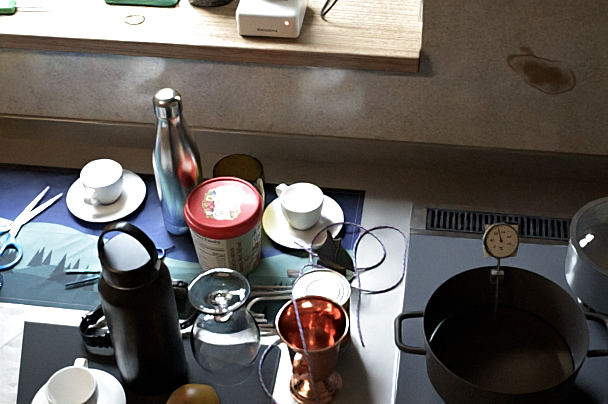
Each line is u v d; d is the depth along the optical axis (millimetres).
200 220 1410
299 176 1637
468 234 1514
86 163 1678
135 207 1577
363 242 1525
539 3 1407
